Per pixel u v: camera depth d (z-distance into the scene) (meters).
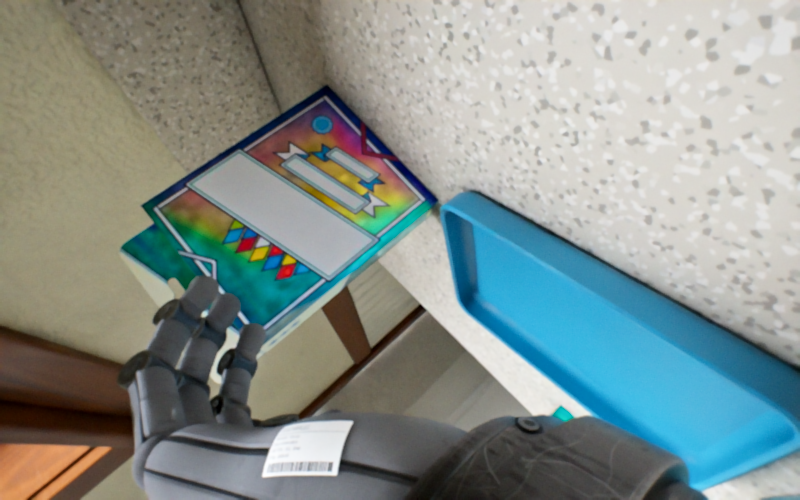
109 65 0.231
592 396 0.208
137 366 0.130
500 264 0.206
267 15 0.239
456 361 1.206
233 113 0.309
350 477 0.062
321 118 0.228
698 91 0.090
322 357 0.917
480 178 0.176
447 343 1.233
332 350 0.933
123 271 0.363
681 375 0.151
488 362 0.341
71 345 0.378
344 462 0.063
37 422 0.367
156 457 0.093
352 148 0.224
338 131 0.227
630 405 0.195
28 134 0.244
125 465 0.609
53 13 0.216
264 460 0.071
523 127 0.137
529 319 0.220
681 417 0.169
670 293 0.134
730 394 0.138
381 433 0.066
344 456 0.064
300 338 0.752
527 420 0.061
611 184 0.124
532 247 0.156
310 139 0.224
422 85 0.166
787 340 0.112
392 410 1.154
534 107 0.128
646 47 0.092
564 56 0.109
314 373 0.955
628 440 0.055
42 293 0.321
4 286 0.296
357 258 0.206
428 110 0.174
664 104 0.097
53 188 0.274
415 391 1.174
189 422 0.128
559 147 0.131
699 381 0.146
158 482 0.088
